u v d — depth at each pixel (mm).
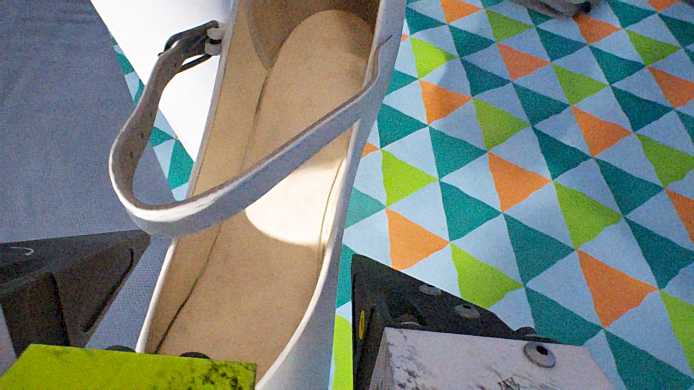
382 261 268
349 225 283
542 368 73
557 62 360
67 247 104
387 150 316
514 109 327
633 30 378
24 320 79
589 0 382
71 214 295
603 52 364
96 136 333
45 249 100
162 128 334
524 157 303
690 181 293
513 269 264
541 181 293
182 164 315
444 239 275
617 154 307
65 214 296
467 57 364
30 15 419
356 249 274
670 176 296
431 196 292
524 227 278
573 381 71
